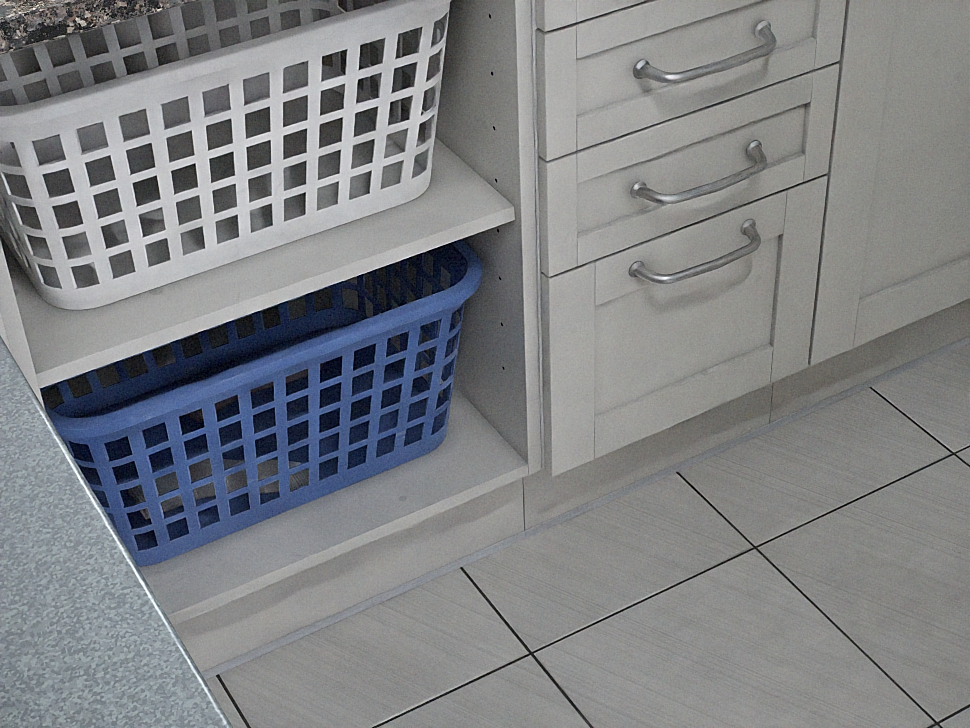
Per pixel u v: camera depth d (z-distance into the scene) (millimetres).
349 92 1621
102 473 1725
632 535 2096
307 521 1895
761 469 2185
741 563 2050
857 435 2232
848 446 2215
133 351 1592
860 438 2227
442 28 1684
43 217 1535
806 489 2151
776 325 2028
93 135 1859
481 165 1785
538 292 1815
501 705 1887
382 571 1995
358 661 1947
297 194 1669
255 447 1995
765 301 2006
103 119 1493
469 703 1891
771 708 1869
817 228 1970
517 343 1864
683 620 1979
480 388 2008
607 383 1936
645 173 1785
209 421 1748
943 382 2313
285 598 1933
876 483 2156
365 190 1774
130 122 1874
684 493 2154
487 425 2016
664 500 2145
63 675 757
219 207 1758
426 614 2003
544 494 2075
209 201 1615
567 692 1899
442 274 1990
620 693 1894
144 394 2083
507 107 1682
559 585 2032
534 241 1771
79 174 1516
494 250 1832
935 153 2023
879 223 2039
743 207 1884
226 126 1893
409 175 1733
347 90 1619
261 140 1602
